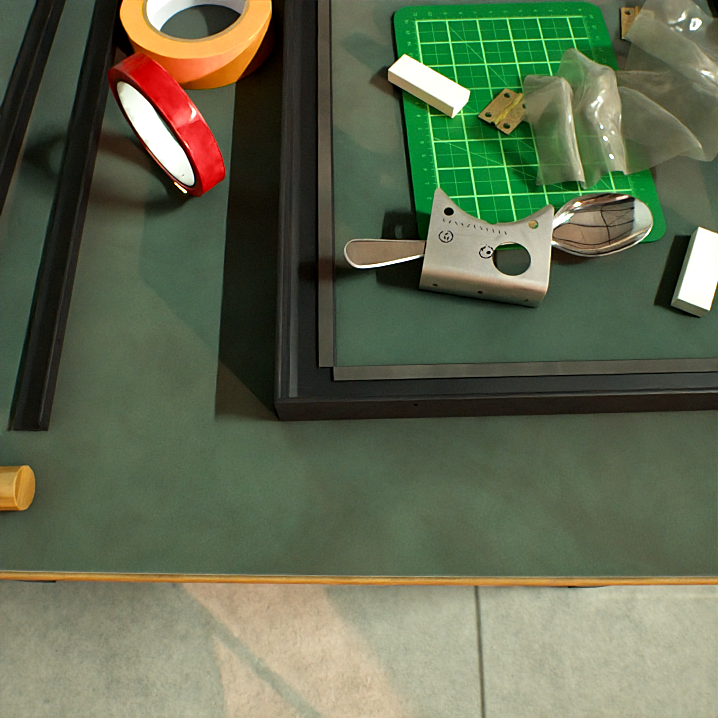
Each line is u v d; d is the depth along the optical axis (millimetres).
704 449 385
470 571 357
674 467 380
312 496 372
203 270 430
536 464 381
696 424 391
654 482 377
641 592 1153
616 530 366
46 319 410
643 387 396
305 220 441
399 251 407
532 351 409
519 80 495
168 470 378
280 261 393
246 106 486
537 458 382
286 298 404
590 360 403
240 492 373
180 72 477
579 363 400
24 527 364
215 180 418
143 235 440
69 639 1115
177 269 430
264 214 448
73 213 443
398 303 422
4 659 1101
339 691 1088
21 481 356
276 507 370
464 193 453
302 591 1150
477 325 416
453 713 1076
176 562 358
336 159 467
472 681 1095
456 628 1128
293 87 484
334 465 380
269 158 467
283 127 433
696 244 428
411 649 1114
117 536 363
